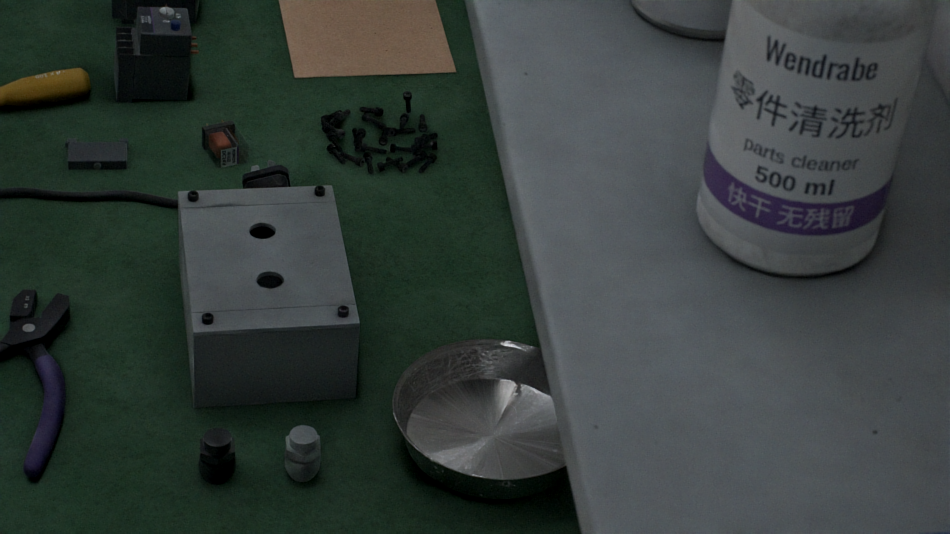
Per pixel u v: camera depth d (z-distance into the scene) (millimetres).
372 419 1562
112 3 1941
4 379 1566
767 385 771
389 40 1966
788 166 786
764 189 797
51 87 1830
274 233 1680
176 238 1713
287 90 1892
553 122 893
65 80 1833
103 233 1710
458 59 1954
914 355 791
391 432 1553
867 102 769
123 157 1777
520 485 1478
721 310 802
